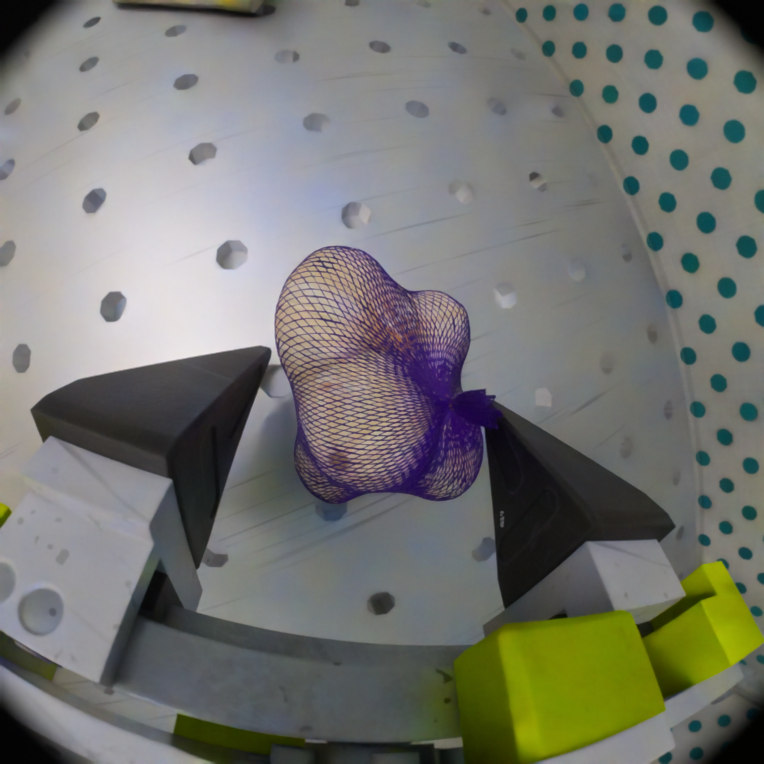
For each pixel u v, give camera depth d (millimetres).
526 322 147
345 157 128
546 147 156
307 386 86
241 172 117
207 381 61
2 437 89
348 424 78
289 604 119
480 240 142
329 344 85
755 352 124
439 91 140
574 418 153
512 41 156
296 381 91
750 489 141
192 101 111
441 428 92
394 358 88
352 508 127
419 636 132
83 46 91
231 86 115
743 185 98
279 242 121
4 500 88
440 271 137
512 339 145
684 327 167
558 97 162
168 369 61
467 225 141
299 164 123
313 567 122
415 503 133
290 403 122
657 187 146
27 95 84
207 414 51
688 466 184
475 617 139
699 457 179
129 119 103
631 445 166
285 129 122
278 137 121
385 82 133
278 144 121
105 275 104
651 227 163
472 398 77
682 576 189
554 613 50
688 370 174
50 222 96
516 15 154
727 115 86
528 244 149
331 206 126
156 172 108
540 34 151
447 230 138
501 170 147
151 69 104
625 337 165
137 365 108
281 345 88
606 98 143
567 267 155
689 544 189
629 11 93
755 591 134
